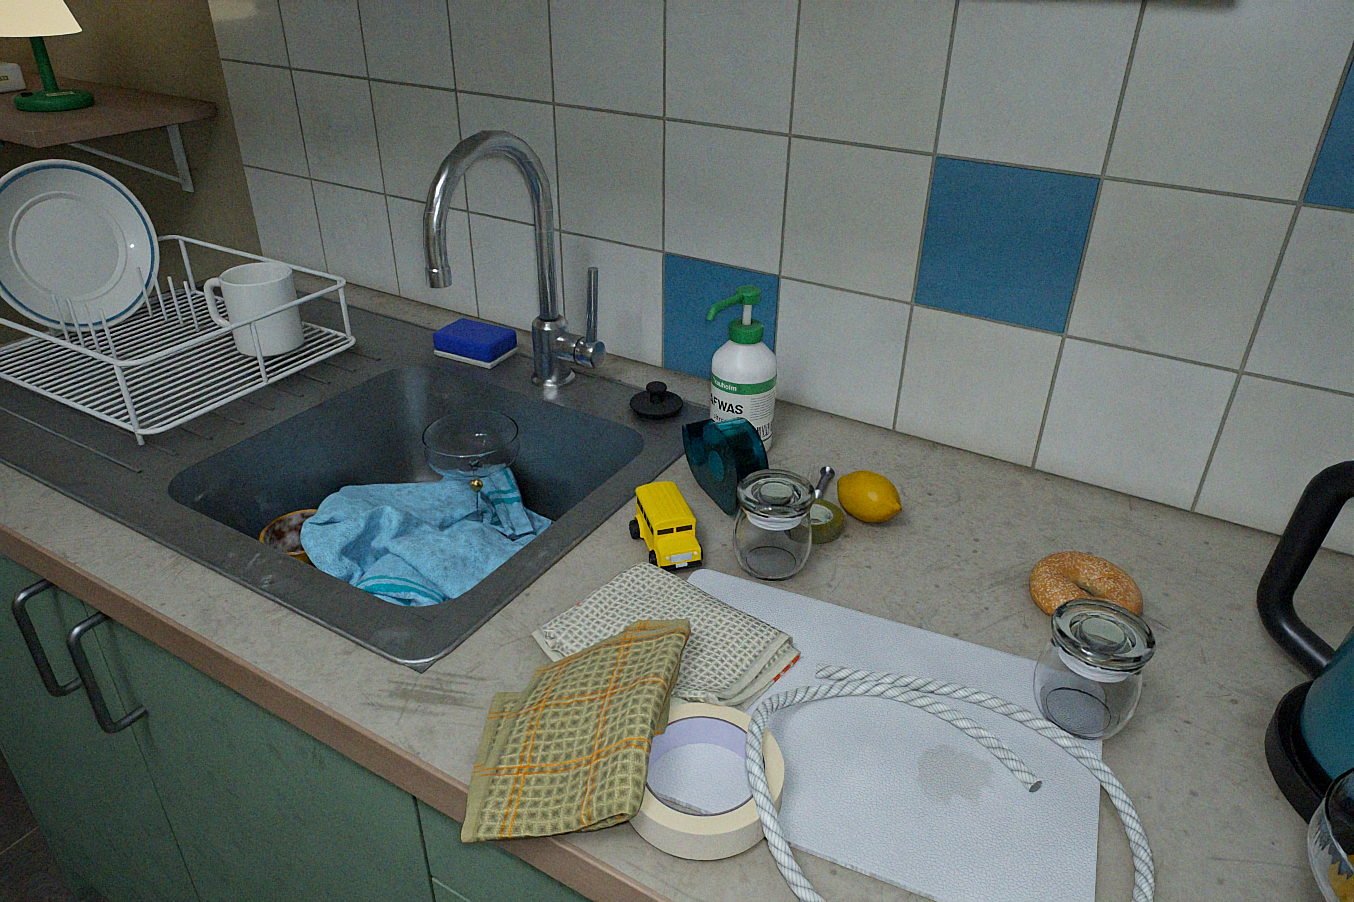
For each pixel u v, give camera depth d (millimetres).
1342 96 710
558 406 1079
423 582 928
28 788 1350
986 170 866
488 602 769
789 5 895
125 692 953
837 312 1009
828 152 937
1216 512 891
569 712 625
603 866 559
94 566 803
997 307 916
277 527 986
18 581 978
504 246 1217
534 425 1110
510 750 613
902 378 1005
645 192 1069
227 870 1031
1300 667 721
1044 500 921
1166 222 808
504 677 696
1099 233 839
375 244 1344
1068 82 801
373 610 757
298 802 838
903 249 940
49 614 971
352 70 1222
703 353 1125
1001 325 921
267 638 728
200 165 1488
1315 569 831
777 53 921
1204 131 765
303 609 753
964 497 924
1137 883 547
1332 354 786
